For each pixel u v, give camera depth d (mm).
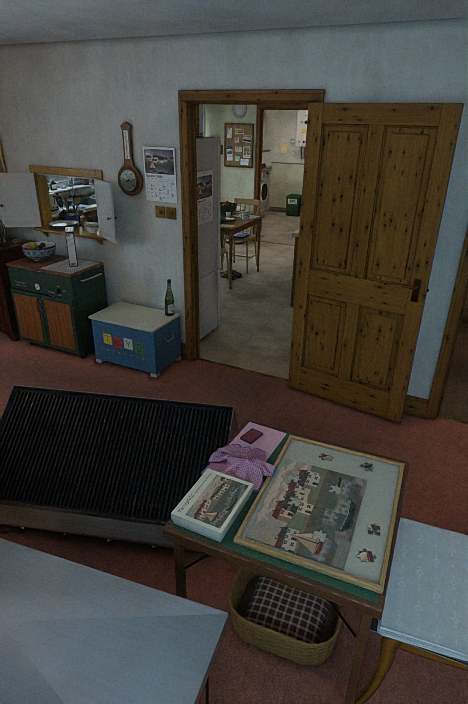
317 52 2896
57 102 3832
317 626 1998
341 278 3258
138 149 3677
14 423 2576
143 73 3426
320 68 2922
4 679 1190
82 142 3874
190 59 3243
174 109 3428
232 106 7501
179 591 1770
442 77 2675
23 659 1234
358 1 2196
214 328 4778
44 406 2619
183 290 4000
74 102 3764
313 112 2972
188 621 1332
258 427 2155
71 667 1217
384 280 3110
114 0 2247
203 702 1784
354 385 3496
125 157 3726
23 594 1399
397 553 1780
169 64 3319
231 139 7718
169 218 3782
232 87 3193
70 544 2426
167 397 3689
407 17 2537
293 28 2903
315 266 3348
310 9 2378
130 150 3683
